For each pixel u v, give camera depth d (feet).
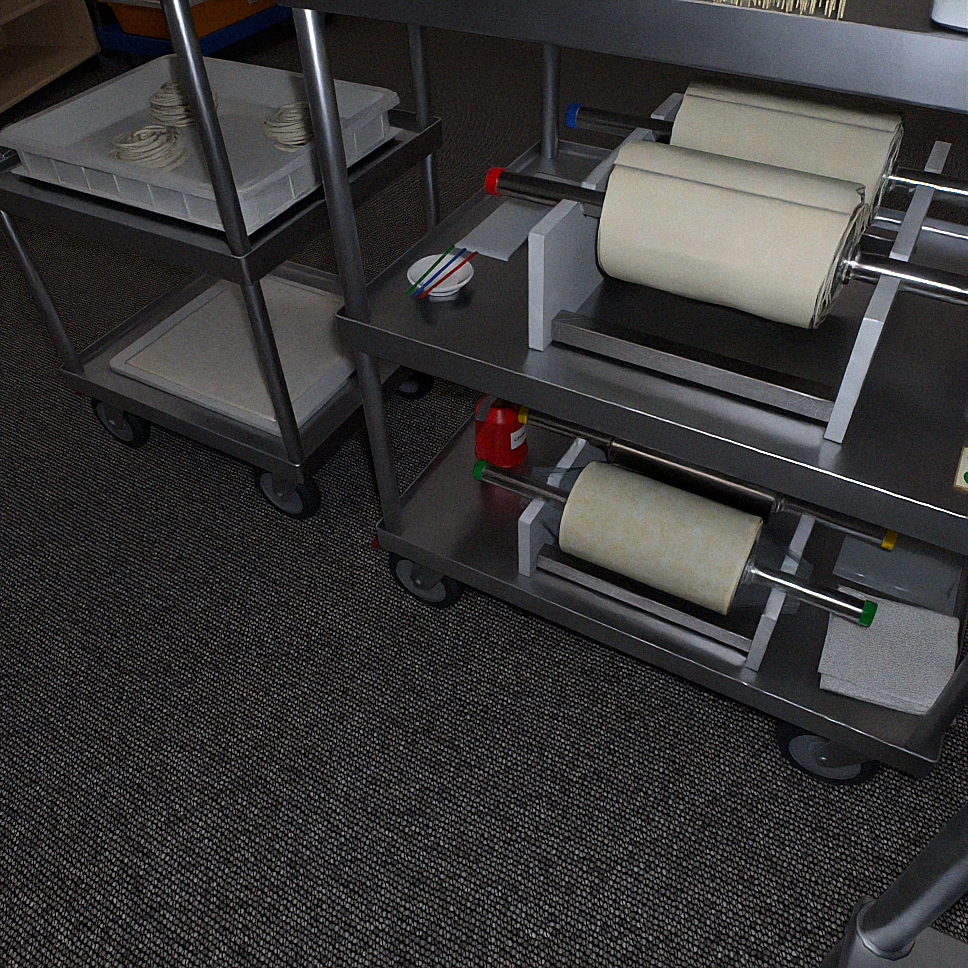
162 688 3.889
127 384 4.554
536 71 9.272
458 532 3.730
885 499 2.247
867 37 1.571
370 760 3.611
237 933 3.128
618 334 2.695
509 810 3.439
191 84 2.758
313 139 3.908
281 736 3.702
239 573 4.360
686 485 3.438
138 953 3.084
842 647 3.208
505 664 3.930
